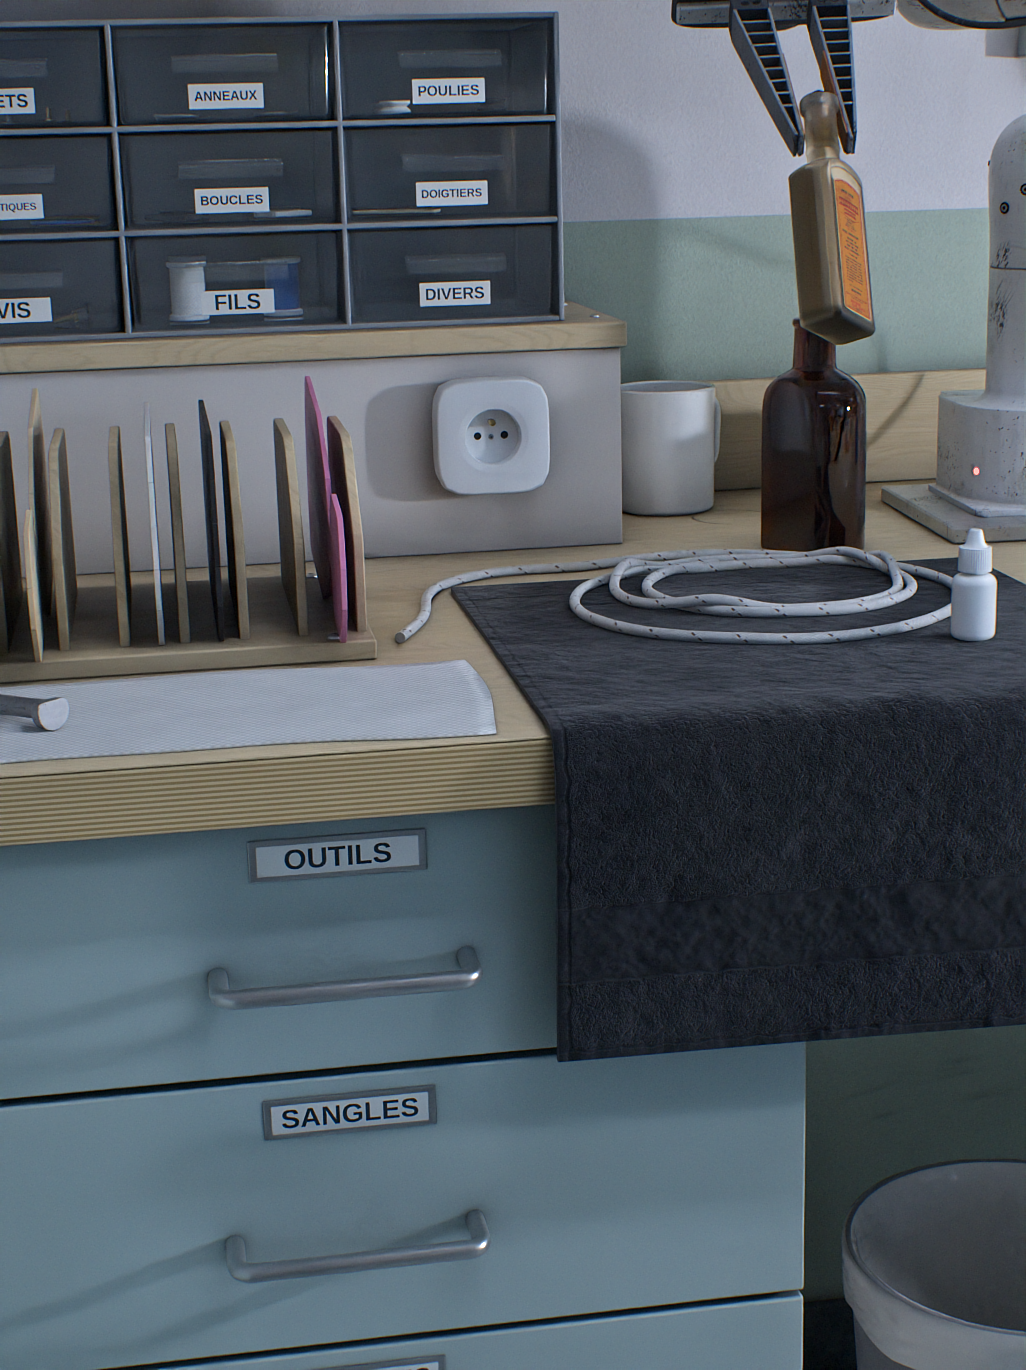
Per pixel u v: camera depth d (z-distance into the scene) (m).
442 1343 1.148
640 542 1.534
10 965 1.055
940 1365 1.521
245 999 1.041
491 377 1.478
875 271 1.736
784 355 1.741
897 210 1.727
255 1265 1.082
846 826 1.078
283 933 1.074
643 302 1.711
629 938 1.073
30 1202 1.088
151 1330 1.117
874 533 1.544
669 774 1.055
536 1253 1.144
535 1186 1.134
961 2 1.352
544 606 1.318
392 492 1.493
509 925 1.094
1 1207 1.086
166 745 1.045
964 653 1.174
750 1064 1.137
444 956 1.092
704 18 1.109
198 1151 1.096
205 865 1.059
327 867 1.068
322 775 1.035
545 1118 1.125
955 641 1.200
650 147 1.681
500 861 1.084
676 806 1.059
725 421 1.725
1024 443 1.522
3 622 1.192
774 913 1.083
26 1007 1.062
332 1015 1.090
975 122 1.719
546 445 1.480
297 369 1.460
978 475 1.551
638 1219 1.149
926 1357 1.528
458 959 1.088
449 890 1.083
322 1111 1.101
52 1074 1.073
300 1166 1.108
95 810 1.021
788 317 1.734
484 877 1.085
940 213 1.733
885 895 1.090
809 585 1.357
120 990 1.067
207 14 1.601
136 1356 1.120
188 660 1.193
